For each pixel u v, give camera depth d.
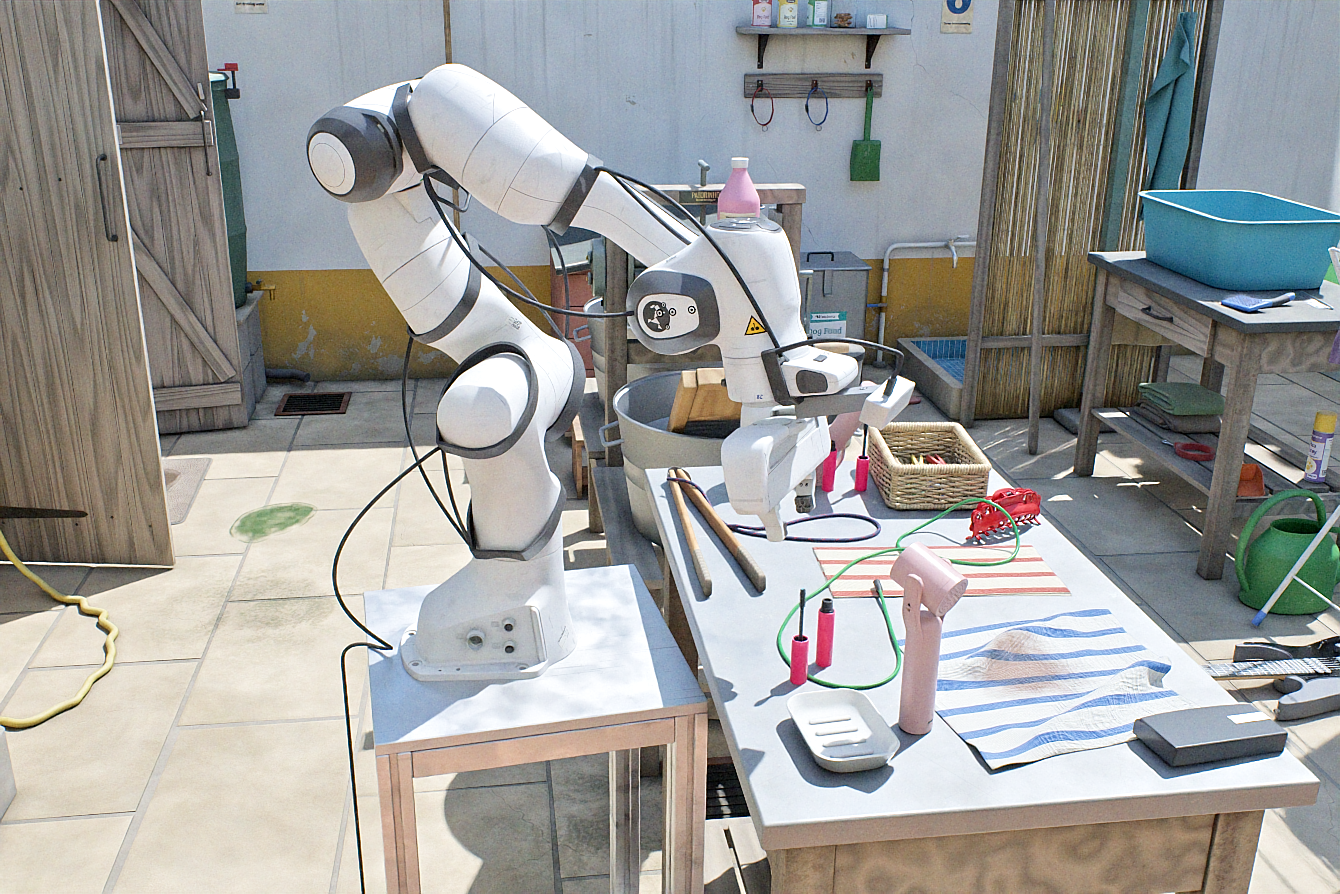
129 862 2.336
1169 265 3.783
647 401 2.759
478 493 1.512
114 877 2.299
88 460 3.389
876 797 1.182
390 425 4.640
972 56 5.049
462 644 1.550
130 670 2.983
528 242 5.063
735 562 1.660
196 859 2.345
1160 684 1.374
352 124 1.328
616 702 1.496
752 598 1.563
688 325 1.253
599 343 3.258
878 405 1.199
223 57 4.675
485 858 2.353
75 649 3.071
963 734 1.280
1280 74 5.248
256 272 4.959
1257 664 2.943
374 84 4.779
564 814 2.479
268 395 4.961
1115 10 4.250
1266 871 2.338
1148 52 4.315
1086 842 1.245
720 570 1.637
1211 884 1.279
